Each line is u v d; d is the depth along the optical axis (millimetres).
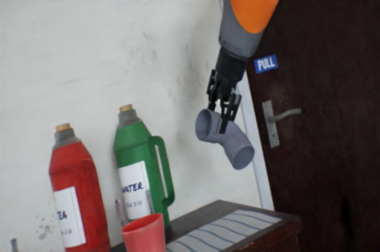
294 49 1582
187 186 1346
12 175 1127
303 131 1570
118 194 1247
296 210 1527
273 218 983
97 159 1229
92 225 1018
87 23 1247
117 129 1113
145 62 1317
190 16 1399
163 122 1327
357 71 1715
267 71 1520
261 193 1449
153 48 1333
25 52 1166
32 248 1134
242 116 1456
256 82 1495
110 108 1257
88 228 1011
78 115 1215
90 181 1031
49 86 1186
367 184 1690
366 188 1685
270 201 1465
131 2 1313
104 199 1228
